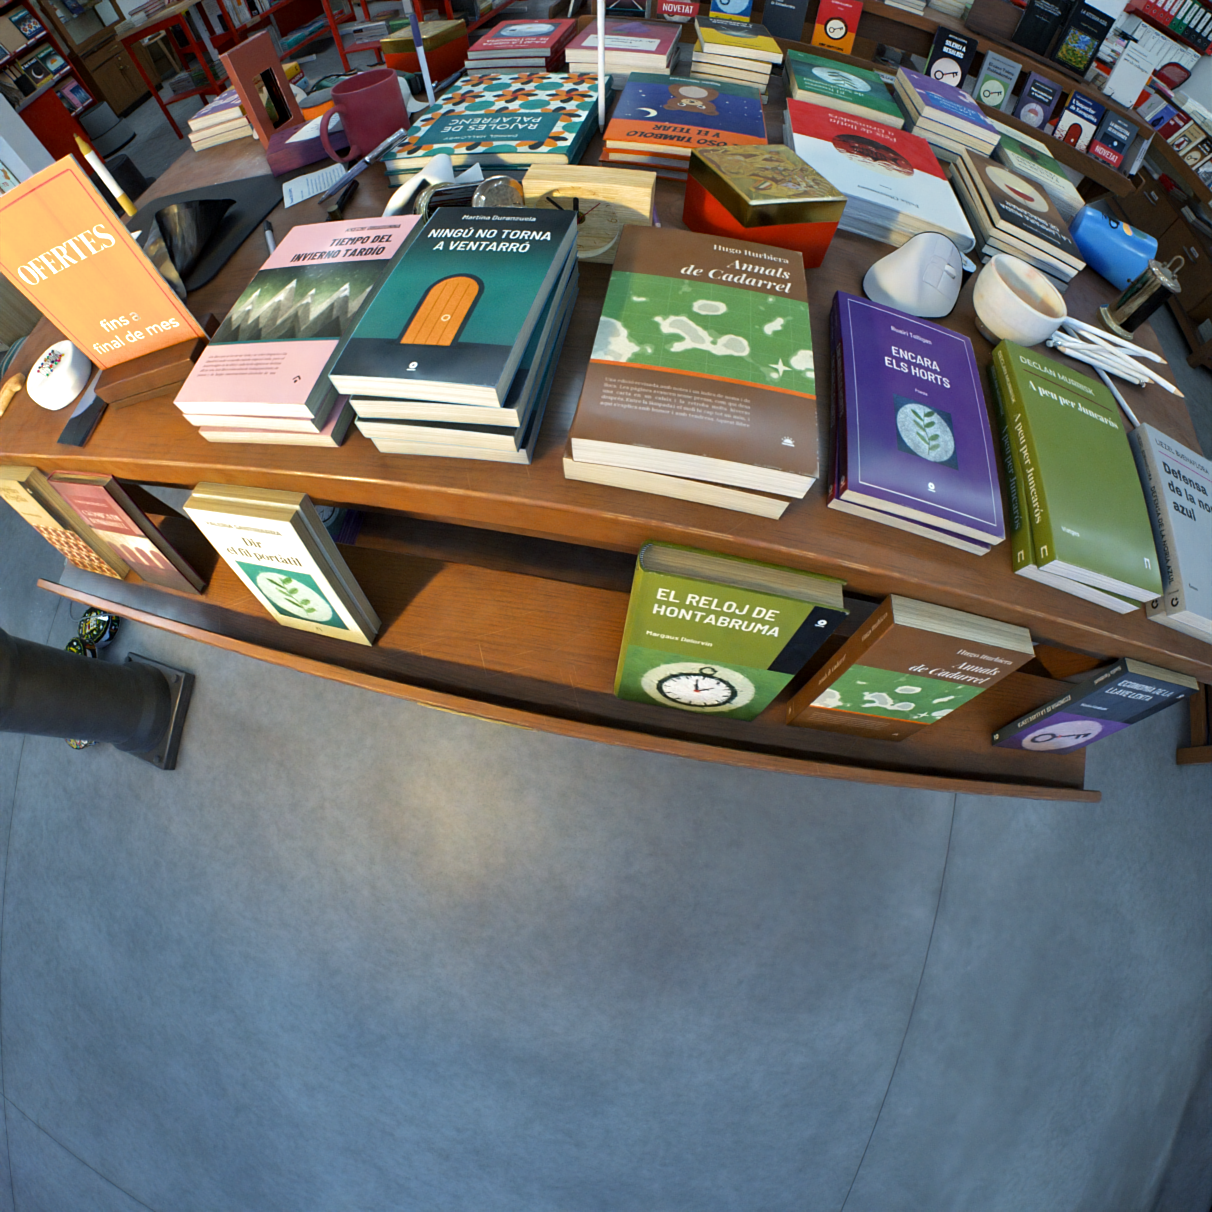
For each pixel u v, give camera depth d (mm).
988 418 346
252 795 1094
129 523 418
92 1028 869
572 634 540
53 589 506
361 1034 946
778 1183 829
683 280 308
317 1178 807
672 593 340
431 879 1058
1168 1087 775
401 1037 950
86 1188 678
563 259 305
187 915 1000
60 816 1044
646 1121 897
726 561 337
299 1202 775
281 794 1098
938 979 973
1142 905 975
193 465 337
